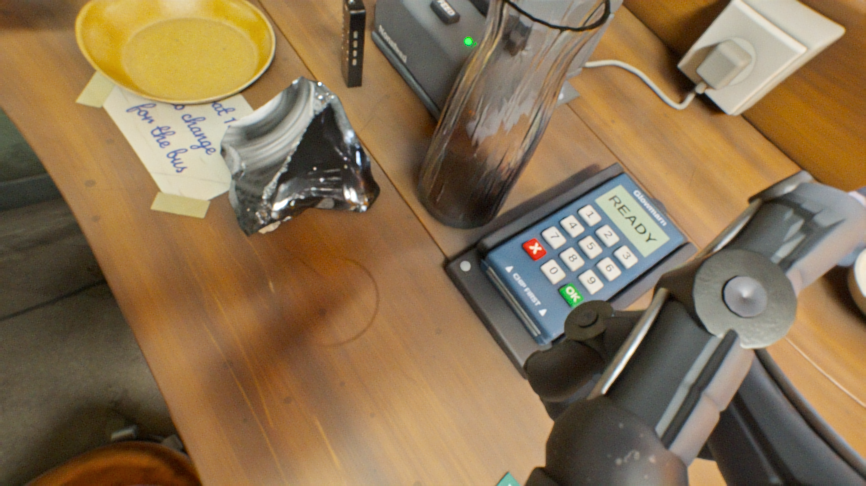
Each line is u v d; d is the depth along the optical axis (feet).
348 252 1.215
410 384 1.094
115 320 3.789
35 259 3.899
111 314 3.804
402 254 1.244
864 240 1.612
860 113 1.556
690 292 0.209
